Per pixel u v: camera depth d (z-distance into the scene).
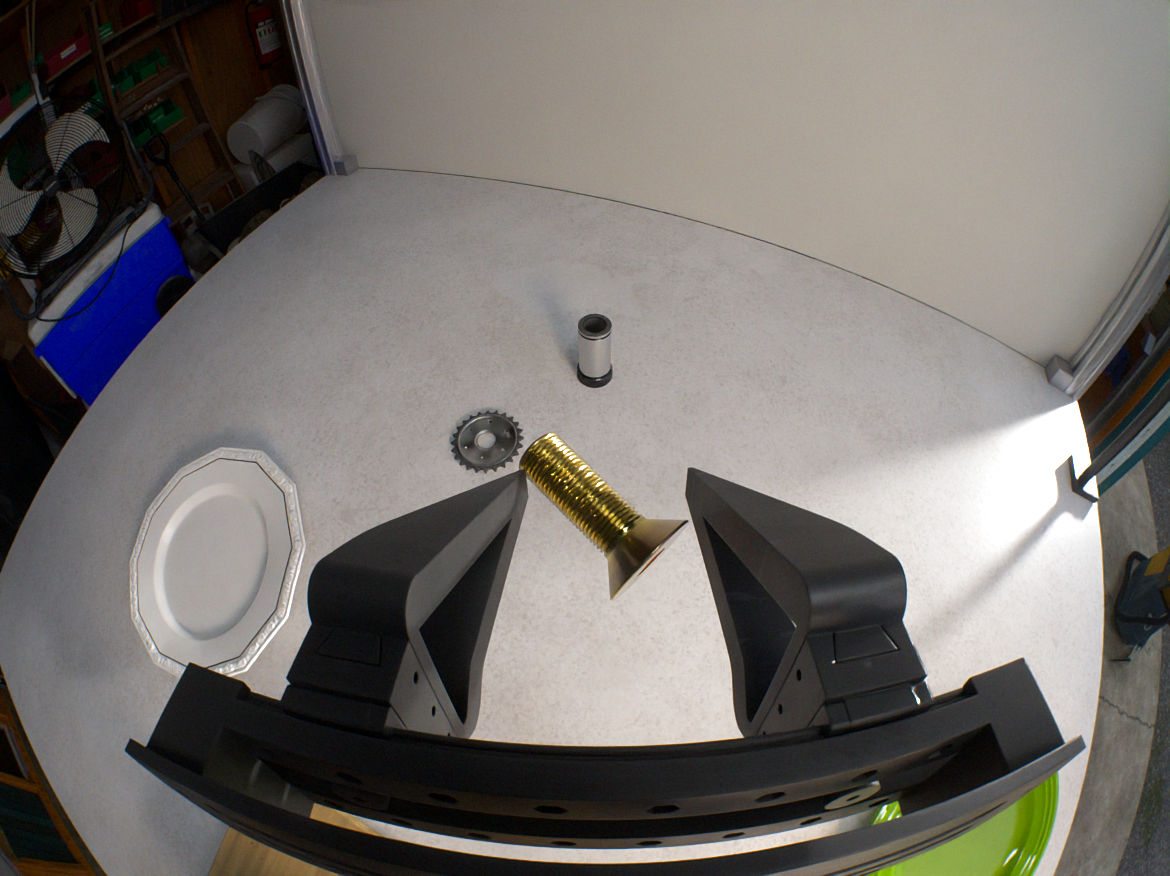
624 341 0.549
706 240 0.667
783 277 0.621
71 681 0.276
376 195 0.785
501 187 0.768
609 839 0.061
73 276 0.811
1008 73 0.289
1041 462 0.444
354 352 0.550
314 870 0.225
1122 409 0.767
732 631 0.104
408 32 0.578
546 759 0.057
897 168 0.479
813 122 0.492
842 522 0.419
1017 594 0.355
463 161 0.777
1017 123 0.329
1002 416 0.486
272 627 0.341
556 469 0.139
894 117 0.429
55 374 0.855
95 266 0.849
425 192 0.774
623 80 0.556
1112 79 0.180
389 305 0.596
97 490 0.432
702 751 0.057
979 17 0.257
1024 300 0.495
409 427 0.486
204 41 1.318
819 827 0.263
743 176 0.604
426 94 0.678
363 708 0.059
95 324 0.927
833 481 0.444
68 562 0.365
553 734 0.324
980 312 0.557
